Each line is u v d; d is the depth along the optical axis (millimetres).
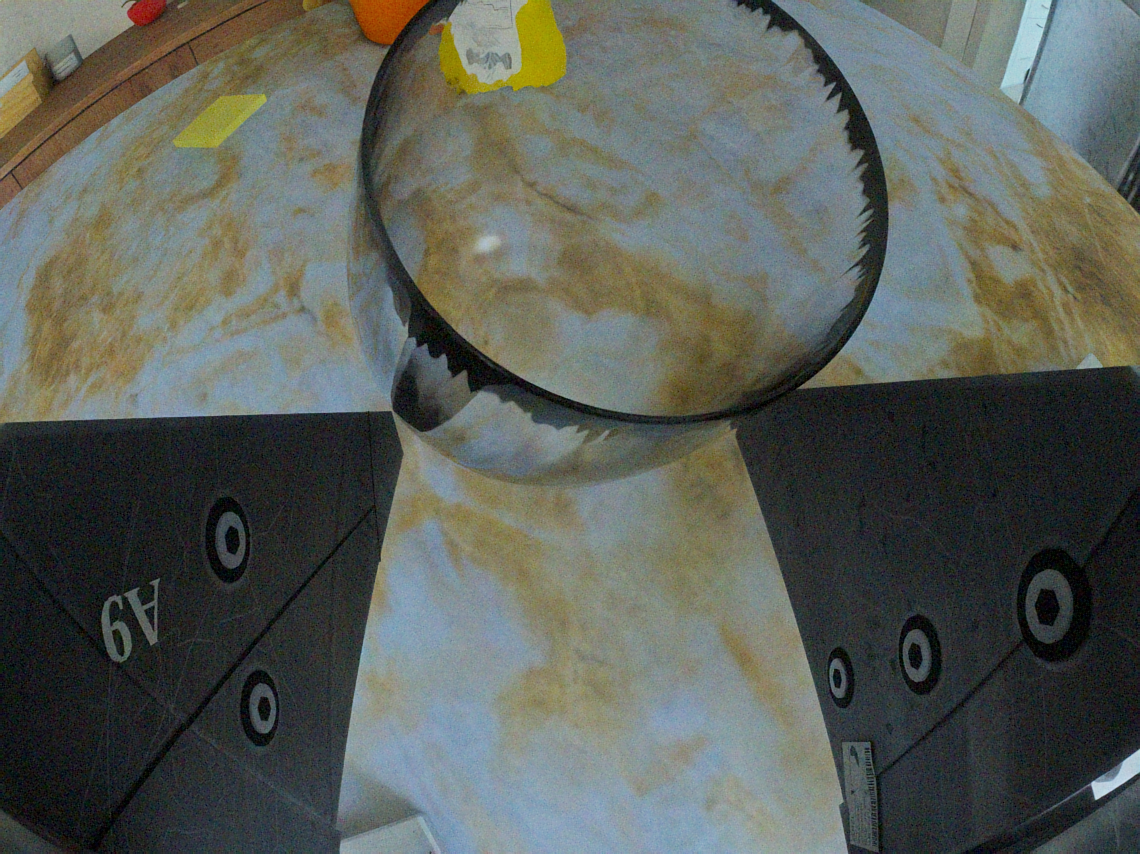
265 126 459
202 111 506
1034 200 354
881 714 56
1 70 651
